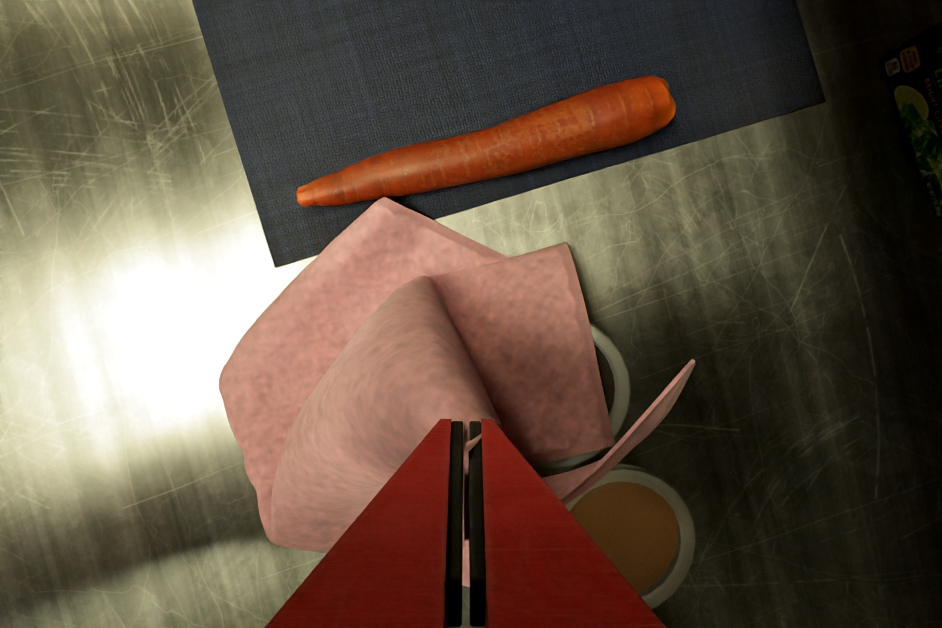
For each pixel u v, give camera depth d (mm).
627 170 299
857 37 304
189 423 290
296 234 289
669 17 297
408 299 215
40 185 285
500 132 272
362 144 290
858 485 307
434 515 86
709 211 301
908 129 301
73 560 288
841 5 304
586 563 79
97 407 287
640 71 297
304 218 289
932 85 281
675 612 302
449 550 82
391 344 161
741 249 302
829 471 306
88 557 288
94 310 287
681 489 302
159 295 288
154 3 287
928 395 308
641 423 114
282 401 288
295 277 284
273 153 288
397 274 291
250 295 291
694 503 302
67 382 287
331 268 279
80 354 287
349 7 289
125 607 289
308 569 293
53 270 286
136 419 288
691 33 298
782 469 304
